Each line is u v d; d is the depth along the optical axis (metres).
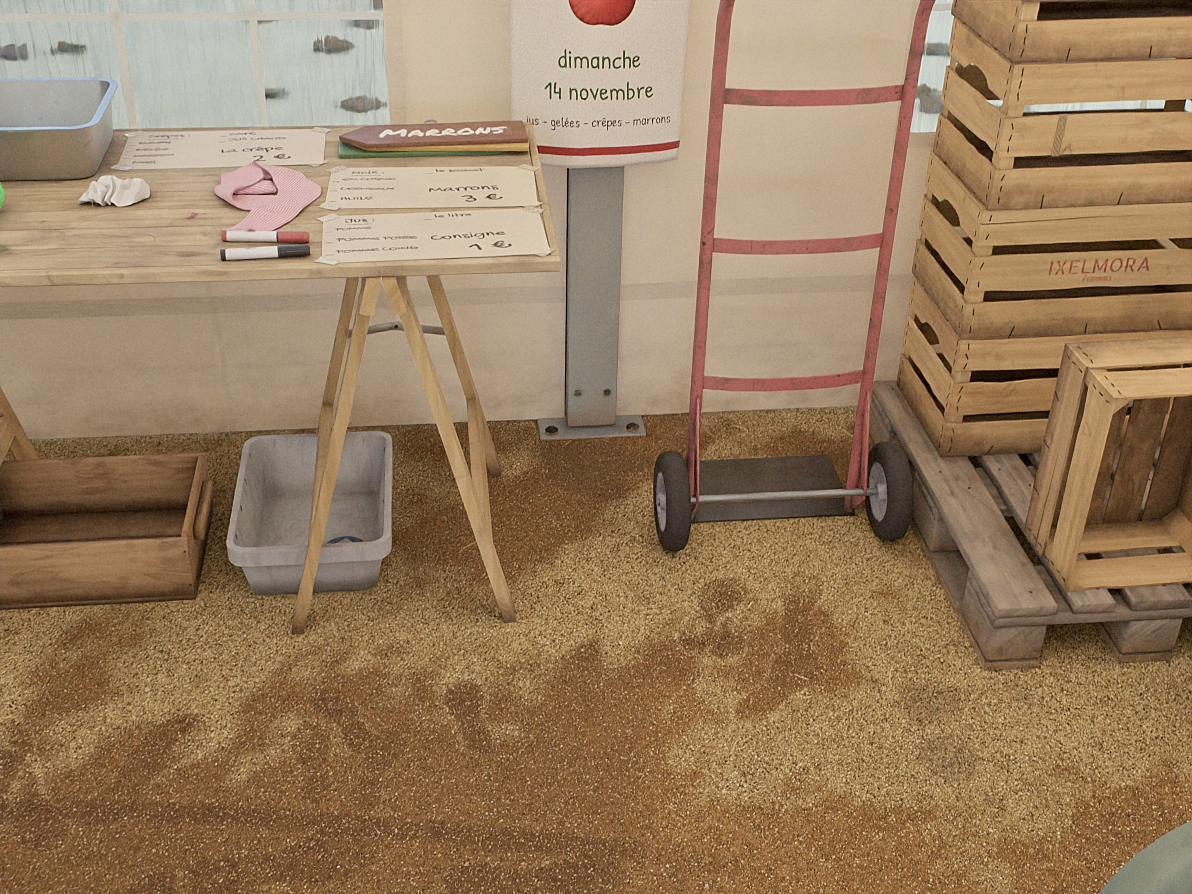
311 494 3.021
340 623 2.675
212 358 3.124
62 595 2.685
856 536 2.941
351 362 2.359
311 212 2.388
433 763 2.378
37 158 2.446
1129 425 2.622
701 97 2.936
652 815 2.292
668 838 2.252
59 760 2.369
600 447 3.206
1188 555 2.658
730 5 2.370
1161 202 2.684
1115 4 2.783
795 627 2.692
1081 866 2.224
